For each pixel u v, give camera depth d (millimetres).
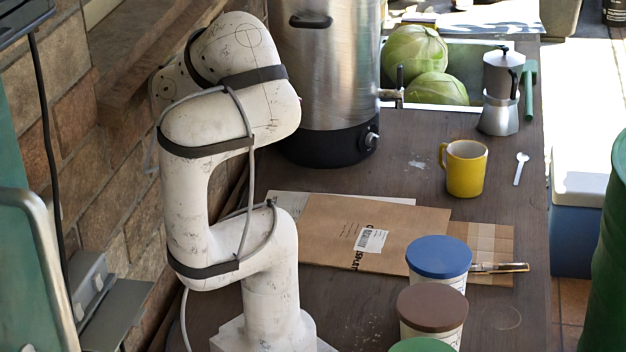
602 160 2846
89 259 1092
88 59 1110
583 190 2694
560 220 2751
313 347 1224
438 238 1384
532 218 1611
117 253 1249
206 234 1031
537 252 1520
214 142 960
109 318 1052
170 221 1028
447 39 2365
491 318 1375
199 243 1028
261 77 989
